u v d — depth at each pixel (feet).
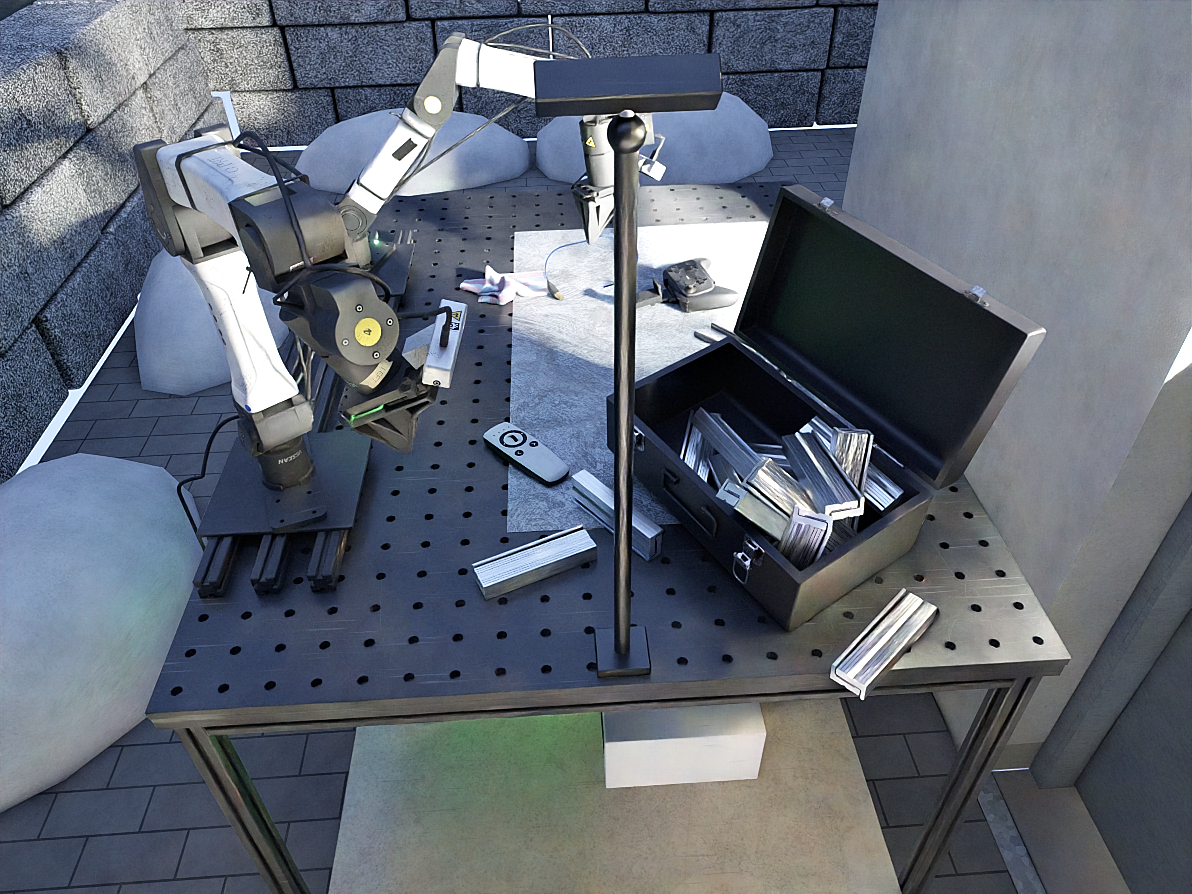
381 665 3.181
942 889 5.311
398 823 4.907
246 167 2.603
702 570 3.511
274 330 10.029
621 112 1.912
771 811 4.924
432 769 5.158
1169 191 3.679
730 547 3.317
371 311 2.315
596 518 3.726
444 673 3.149
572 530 3.595
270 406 3.437
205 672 3.170
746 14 14.013
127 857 5.548
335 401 4.440
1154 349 3.824
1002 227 5.043
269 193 2.446
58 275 9.240
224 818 5.737
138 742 6.181
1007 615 3.309
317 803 5.806
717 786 5.045
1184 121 3.571
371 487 3.930
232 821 3.627
